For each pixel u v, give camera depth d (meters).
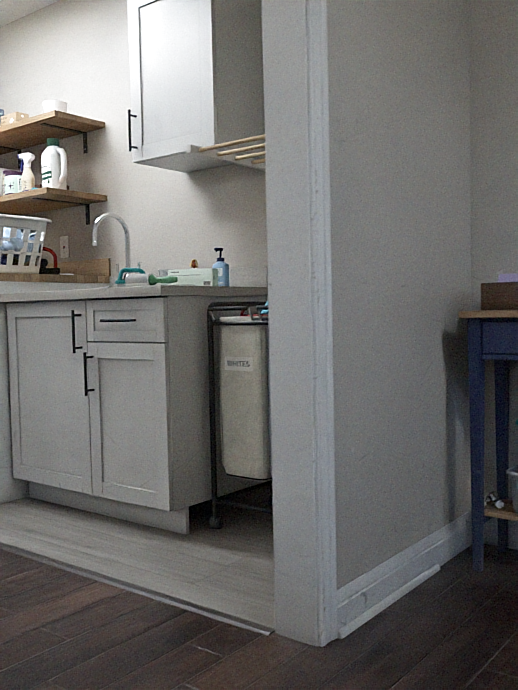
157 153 2.925
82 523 2.825
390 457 2.035
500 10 2.372
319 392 1.724
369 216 1.924
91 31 3.612
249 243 3.065
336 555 1.815
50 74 3.830
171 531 2.697
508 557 2.342
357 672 1.625
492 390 2.454
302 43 1.688
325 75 1.719
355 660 1.681
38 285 3.285
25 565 2.366
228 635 1.824
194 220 3.252
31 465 3.105
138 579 2.220
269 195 1.769
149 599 2.063
